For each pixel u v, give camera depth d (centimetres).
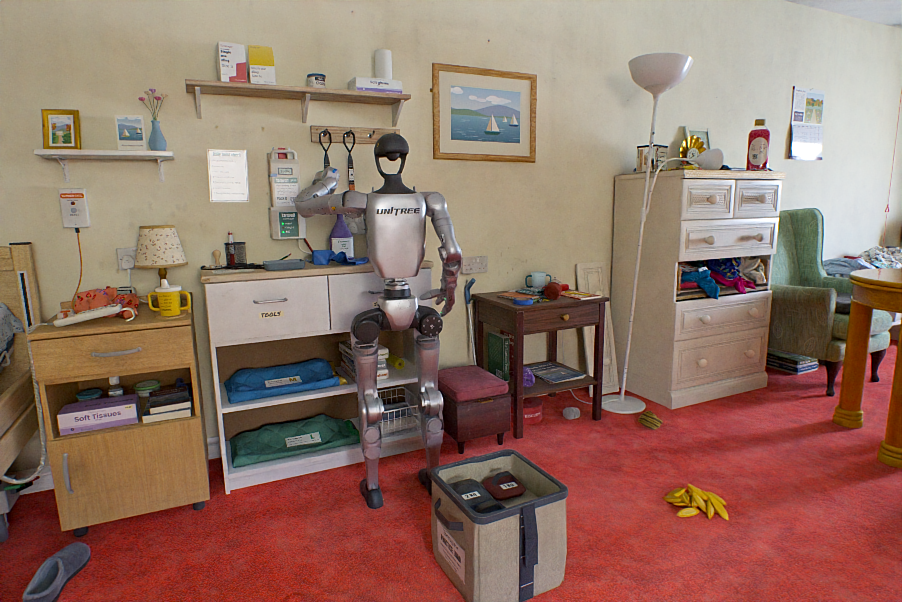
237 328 194.9
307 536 176.7
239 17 212.9
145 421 180.2
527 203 282.5
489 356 274.4
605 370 304.0
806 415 267.4
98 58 195.6
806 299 289.7
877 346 300.8
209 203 218.9
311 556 166.4
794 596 144.7
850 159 394.4
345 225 232.6
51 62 189.9
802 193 376.7
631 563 160.2
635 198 289.3
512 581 141.5
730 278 285.2
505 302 247.9
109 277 207.9
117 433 174.6
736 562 159.3
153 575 158.5
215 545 172.6
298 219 226.1
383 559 164.5
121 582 155.5
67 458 169.6
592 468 218.8
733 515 183.5
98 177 201.4
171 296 179.7
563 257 297.7
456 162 262.0
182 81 208.1
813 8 352.8
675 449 234.0
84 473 172.2
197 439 185.4
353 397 254.9
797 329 301.2
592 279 304.0
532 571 143.9
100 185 202.0
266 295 197.4
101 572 160.0
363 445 190.7
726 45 324.8
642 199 284.7
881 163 412.0
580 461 225.0
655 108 264.8
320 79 219.8
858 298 229.4
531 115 273.9
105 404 179.3
